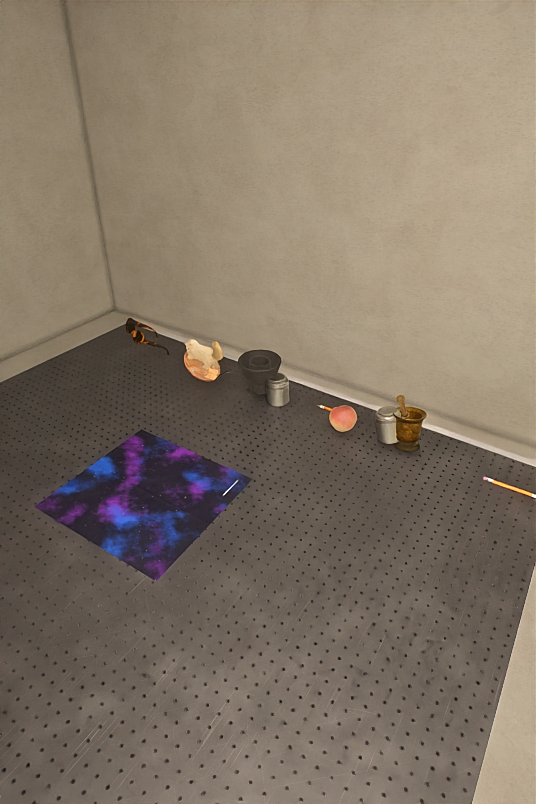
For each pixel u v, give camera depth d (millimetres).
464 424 2843
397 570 1095
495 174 2207
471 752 806
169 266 3533
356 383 3131
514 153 2134
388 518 1220
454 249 2446
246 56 2556
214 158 2933
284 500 1266
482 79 2075
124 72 2992
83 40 3044
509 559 1124
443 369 2771
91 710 850
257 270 3139
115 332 2037
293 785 766
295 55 2427
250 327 3389
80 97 3261
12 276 3257
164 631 970
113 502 1251
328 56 2350
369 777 776
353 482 1324
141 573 1079
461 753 805
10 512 1225
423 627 985
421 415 1414
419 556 1127
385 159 2425
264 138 2709
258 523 1201
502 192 2224
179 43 2719
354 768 785
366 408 1611
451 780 774
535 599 1912
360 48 2263
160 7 2683
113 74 3041
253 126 2711
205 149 2938
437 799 754
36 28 2909
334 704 864
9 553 1118
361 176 2524
